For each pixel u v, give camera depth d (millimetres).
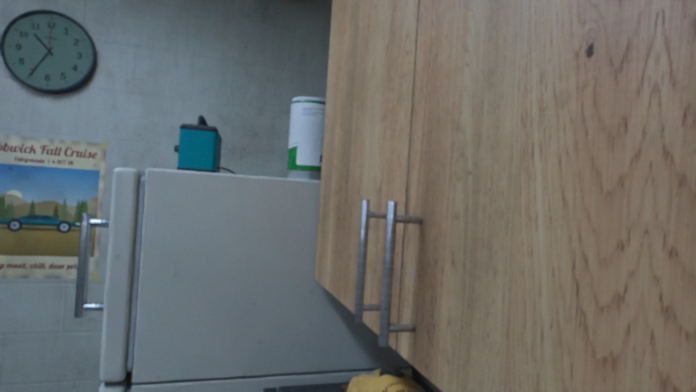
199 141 1347
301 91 2081
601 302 281
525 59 365
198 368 977
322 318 1061
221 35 1967
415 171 550
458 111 461
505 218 377
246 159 2009
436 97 510
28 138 1749
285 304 1034
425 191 521
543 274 330
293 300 1039
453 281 449
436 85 511
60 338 1796
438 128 500
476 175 422
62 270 1792
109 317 922
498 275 381
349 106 841
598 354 280
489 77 412
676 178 240
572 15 319
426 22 547
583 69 307
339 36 946
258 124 2023
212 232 981
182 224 962
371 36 744
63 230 1791
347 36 886
